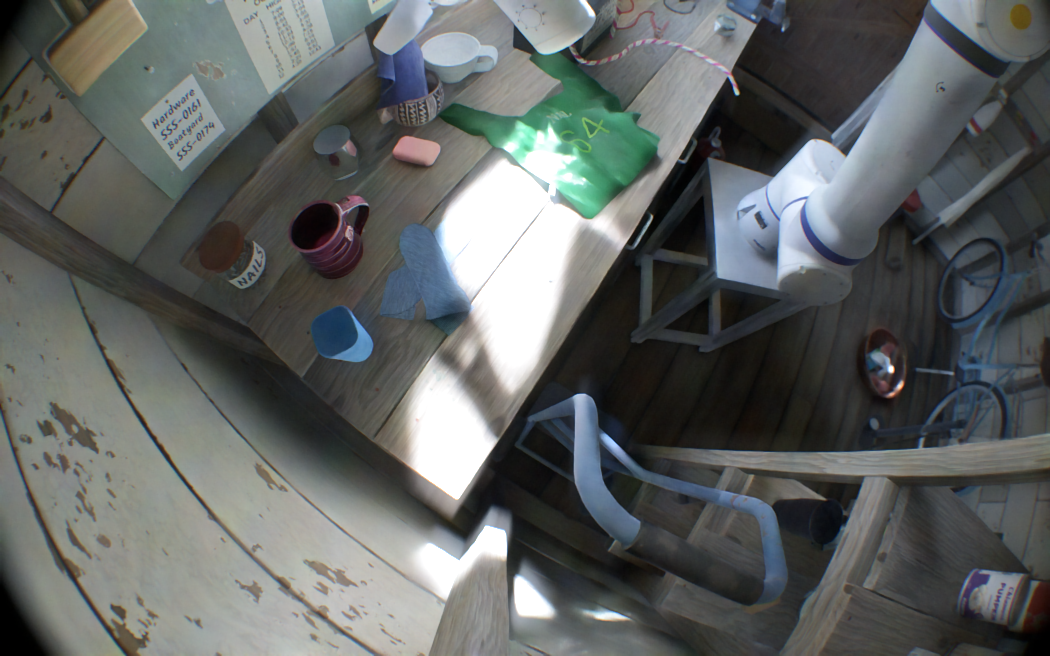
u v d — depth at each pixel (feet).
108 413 0.719
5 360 0.365
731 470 2.310
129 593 0.348
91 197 1.058
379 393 1.806
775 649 2.879
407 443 1.747
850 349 5.353
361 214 1.939
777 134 6.634
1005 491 2.973
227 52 1.187
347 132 1.983
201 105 1.236
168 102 1.060
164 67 0.939
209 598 0.534
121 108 0.852
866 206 1.479
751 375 5.049
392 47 1.516
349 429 3.020
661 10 3.080
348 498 1.717
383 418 1.772
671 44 2.842
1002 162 3.764
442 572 1.590
